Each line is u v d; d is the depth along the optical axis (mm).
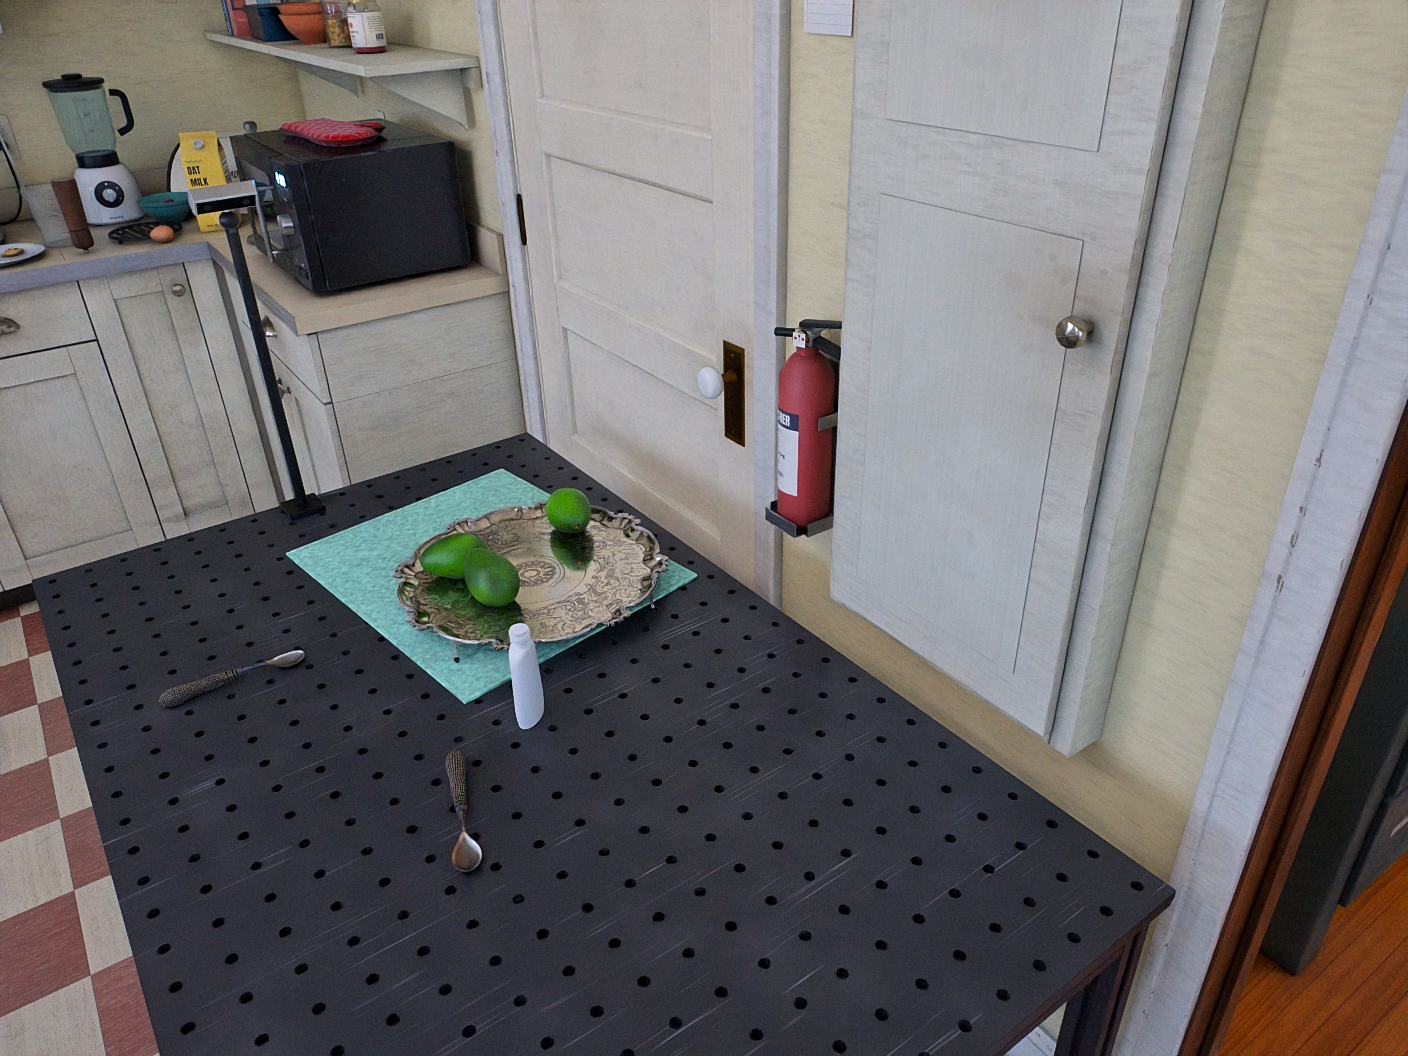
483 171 2249
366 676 1344
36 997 1765
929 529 1269
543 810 1128
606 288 1980
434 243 2275
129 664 1381
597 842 1086
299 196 2076
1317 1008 1680
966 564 1234
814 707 1265
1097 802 1296
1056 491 1085
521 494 1766
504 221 2194
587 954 966
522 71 1960
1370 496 896
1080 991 1095
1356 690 1054
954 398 1164
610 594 1450
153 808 1147
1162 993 1287
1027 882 1024
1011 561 1170
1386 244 816
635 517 1616
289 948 981
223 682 1323
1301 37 834
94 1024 1717
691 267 1711
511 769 1185
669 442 1964
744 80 1430
